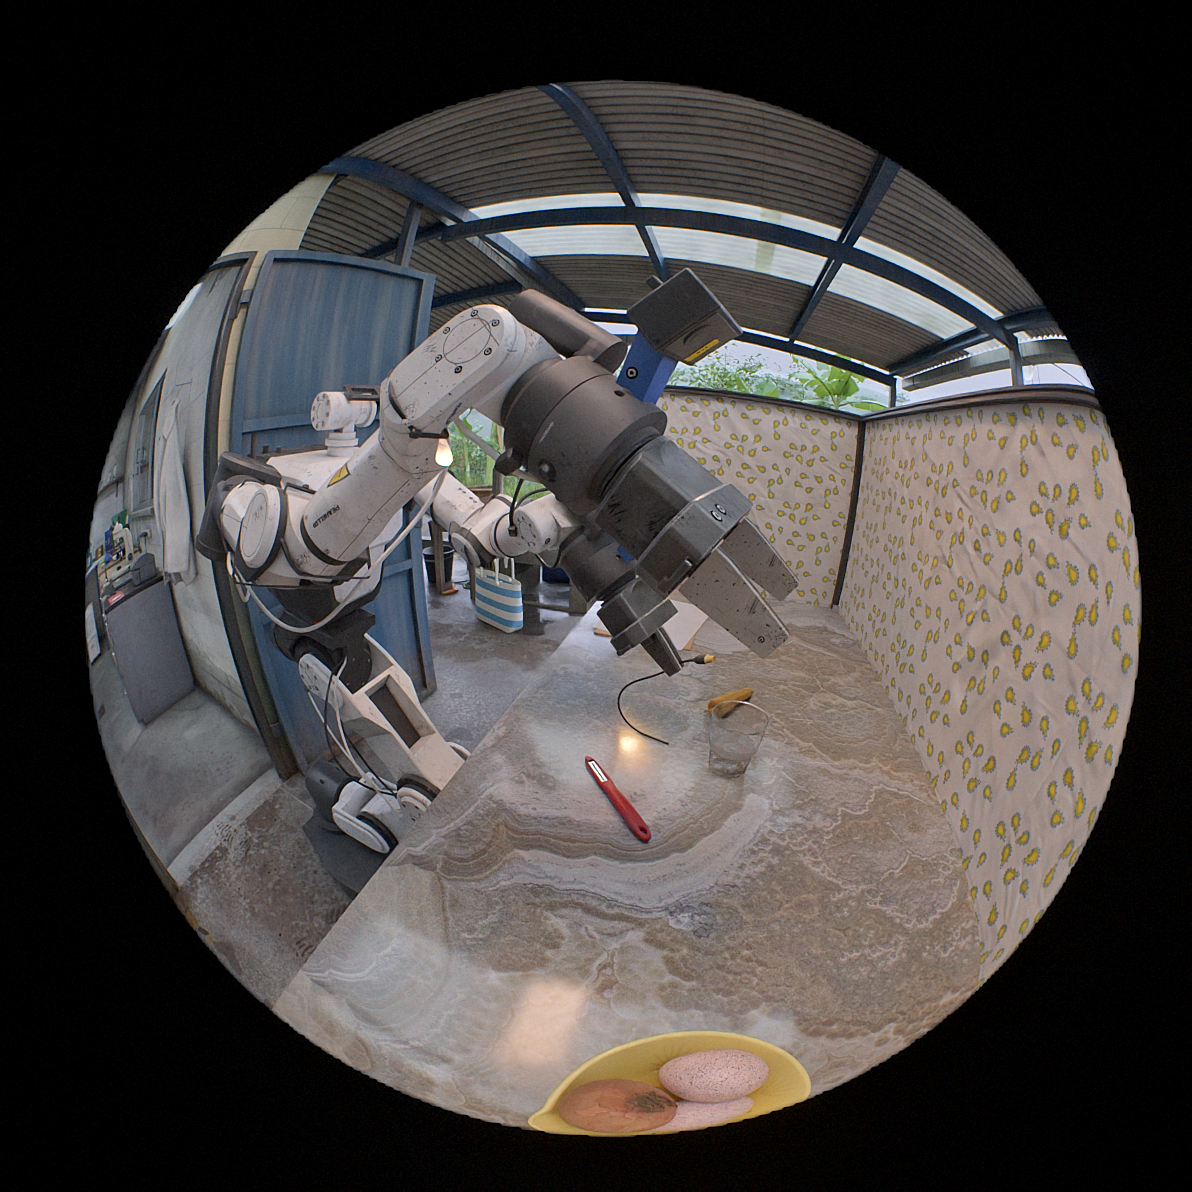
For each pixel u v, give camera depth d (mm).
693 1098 109
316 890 874
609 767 560
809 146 539
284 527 286
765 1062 141
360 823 867
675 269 2202
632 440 235
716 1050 154
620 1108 92
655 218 1287
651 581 228
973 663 450
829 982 240
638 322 195
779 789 519
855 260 1134
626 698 725
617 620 535
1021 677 327
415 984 231
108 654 1428
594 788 520
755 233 1215
